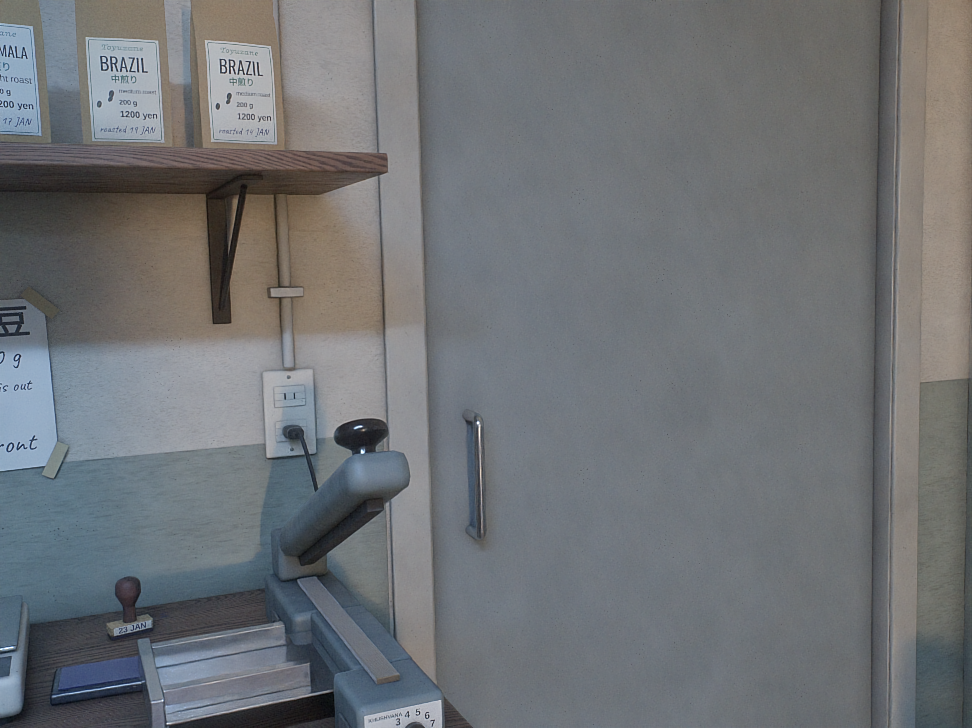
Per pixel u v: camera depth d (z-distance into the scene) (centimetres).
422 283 140.4
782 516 175.8
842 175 175.2
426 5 141.8
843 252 176.7
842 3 172.2
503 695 155.7
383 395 140.6
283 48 131.2
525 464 154.1
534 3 148.6
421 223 139.8
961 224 183.7
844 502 181.4
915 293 178.8
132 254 125.6
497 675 155.0
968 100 181.9
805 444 176.7
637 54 156.5
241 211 112.0
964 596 191.4
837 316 177.3
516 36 147.8
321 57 133.3
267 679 90.6
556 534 157.3
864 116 176.2
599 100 154.4
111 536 127.1
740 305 168.5
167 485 129.4
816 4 169.9
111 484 126.6
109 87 103.8
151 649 96.6
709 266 165.3
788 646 178.7
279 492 135.5
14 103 97.5
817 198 173.4
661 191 160.3
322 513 95.6
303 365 135.6
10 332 120.2
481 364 149.7
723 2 162.2
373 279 138.7
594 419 158.5
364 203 137.3
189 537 131.1
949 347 184.9
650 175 159.2
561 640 159.2
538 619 157.2
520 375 152.5
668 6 158.1
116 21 104.6
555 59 150.7
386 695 85.5
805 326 174.6
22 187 113.6
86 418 124.9
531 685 157.6
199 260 128.9
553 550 157.4
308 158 102.5
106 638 117.8
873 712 188.3
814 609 180.5
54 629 121.4
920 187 177.3
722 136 164.3
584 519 159.2
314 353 136.1
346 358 138.0
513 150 149.1
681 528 167.1
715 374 167.5
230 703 89.0
